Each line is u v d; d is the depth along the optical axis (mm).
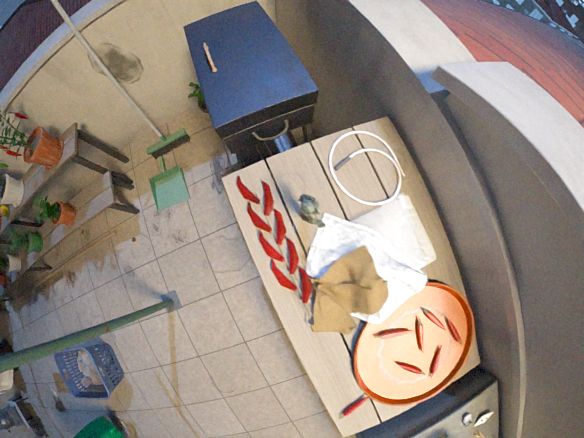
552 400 211
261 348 1252
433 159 484
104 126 1065
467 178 378
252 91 548
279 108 573
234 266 1298
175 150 1362
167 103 1221
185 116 1388
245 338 1257
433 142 457
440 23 401
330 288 488
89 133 1027
